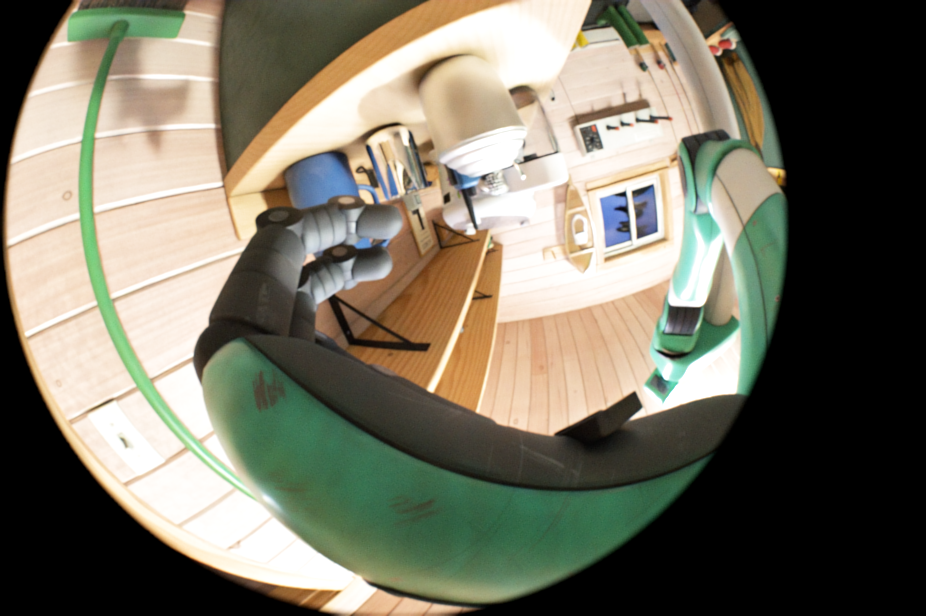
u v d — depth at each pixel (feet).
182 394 0.493
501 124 0.462
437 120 0.545
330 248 0.392
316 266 0.342
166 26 0.438
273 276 0.190
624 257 3.919
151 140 0.615
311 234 0.297
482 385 1.656
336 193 0.970
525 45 0.444
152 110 0.596
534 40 0.415
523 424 2.557
